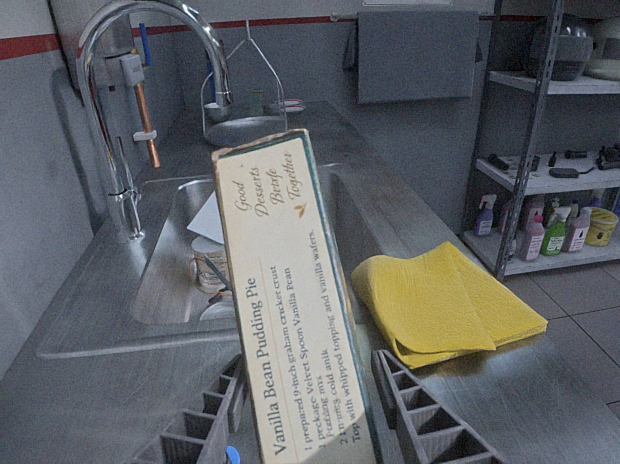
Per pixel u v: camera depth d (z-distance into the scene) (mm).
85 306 481
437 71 1597
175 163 965
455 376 370
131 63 624
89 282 526
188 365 396
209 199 825
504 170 1776
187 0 1427
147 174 905
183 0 1425
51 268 513
